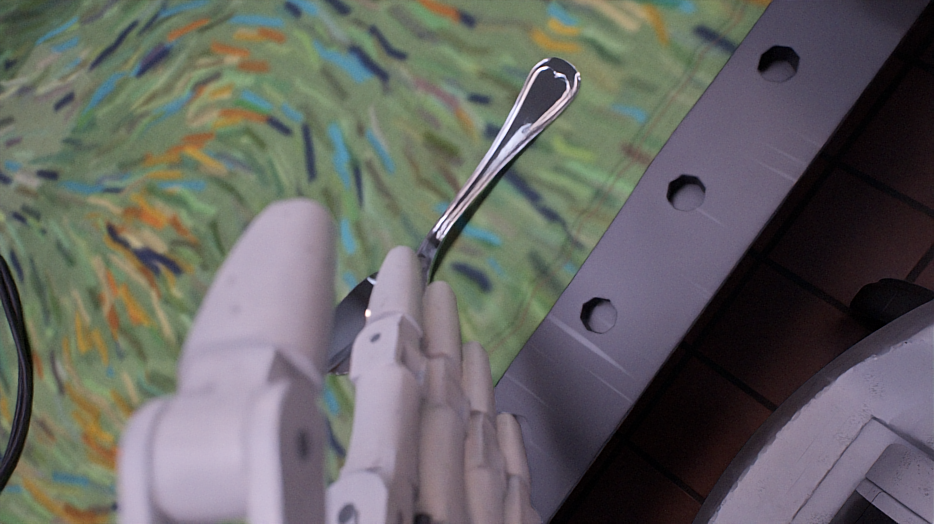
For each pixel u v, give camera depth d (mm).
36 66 340
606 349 233
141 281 303
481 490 159
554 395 237
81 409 306
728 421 882
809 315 865
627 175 236
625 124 238
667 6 238
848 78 217
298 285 72
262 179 288
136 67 319
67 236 321
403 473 124
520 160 250
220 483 57
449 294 193
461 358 179
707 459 886
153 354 297
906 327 557
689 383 903
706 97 231
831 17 221
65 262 320
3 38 350
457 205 247
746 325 888
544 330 241
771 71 236
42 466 310
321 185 278
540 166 247
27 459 314
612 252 236
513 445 192
